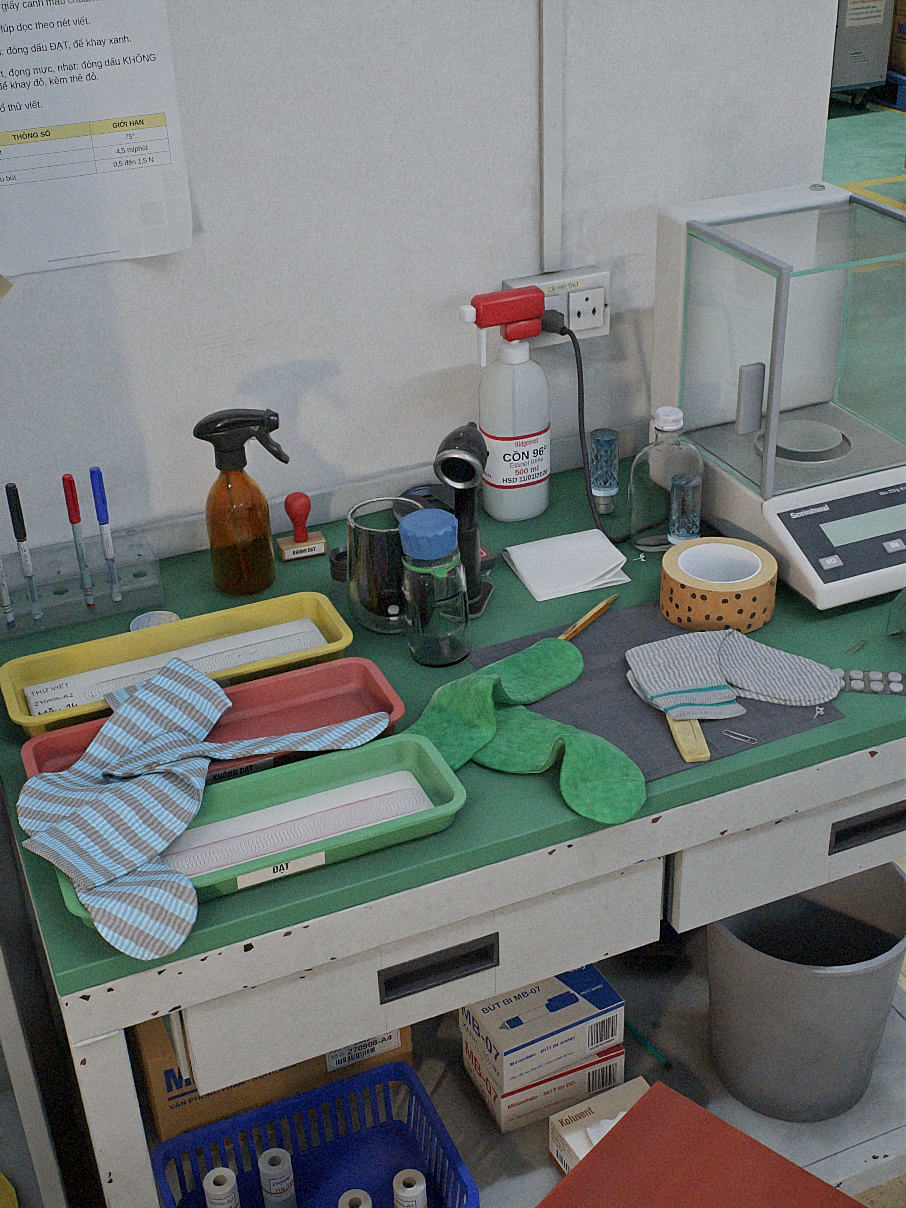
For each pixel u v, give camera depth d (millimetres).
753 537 1519
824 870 1376
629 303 1735
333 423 1654
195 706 1305
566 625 1465
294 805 1226
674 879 1316
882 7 6477
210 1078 1188
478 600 1499
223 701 1307
